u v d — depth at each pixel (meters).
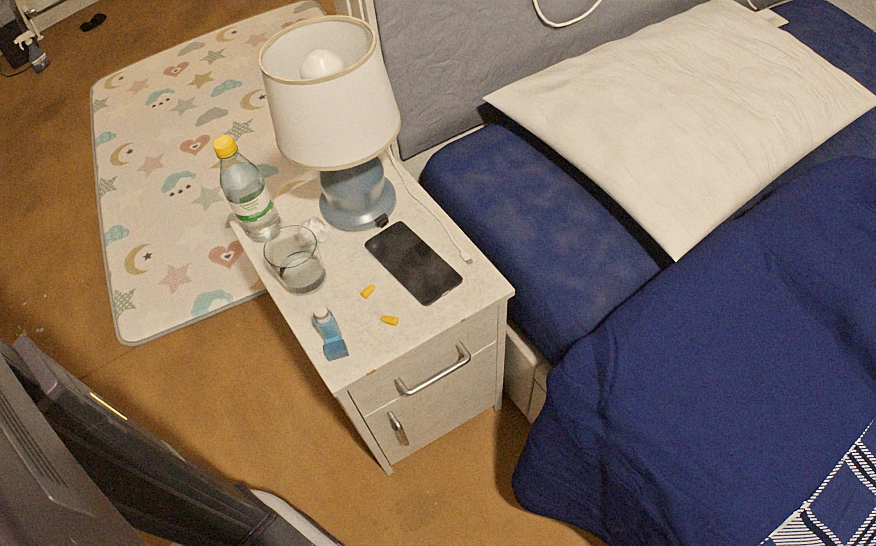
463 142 1.107
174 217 1.752
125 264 1.671
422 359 0.954
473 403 1.250
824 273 0.759
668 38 1.053
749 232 0.847
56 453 0.341
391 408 1.034
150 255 1.682
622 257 0.943
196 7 2.459
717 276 0.834
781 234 0.816
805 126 0.945
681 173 0.892
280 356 1.497
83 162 1.953
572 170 1.046
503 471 1.311
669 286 0.839
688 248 0.863
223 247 1.677
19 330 1.585
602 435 0.816
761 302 0.812
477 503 1.276
